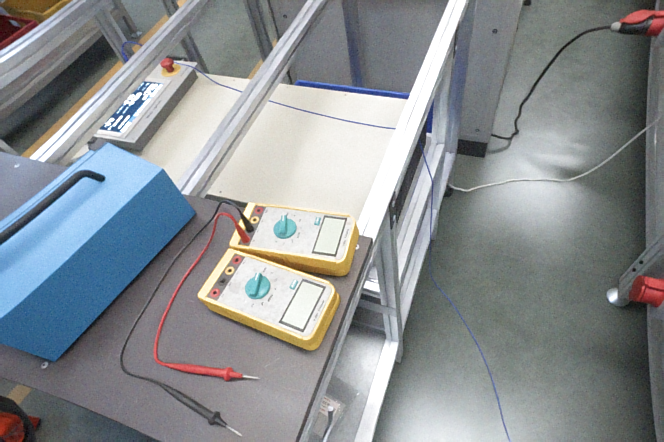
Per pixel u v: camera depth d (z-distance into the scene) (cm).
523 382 146.5
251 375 57.1
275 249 62.3
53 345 60.2
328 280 63.7
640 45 234.9
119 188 63.0
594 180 189.5
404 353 157.4
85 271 59.8
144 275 68.8
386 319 118.5
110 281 64.1
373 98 119.4
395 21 163.7
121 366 60.1
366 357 129.4
